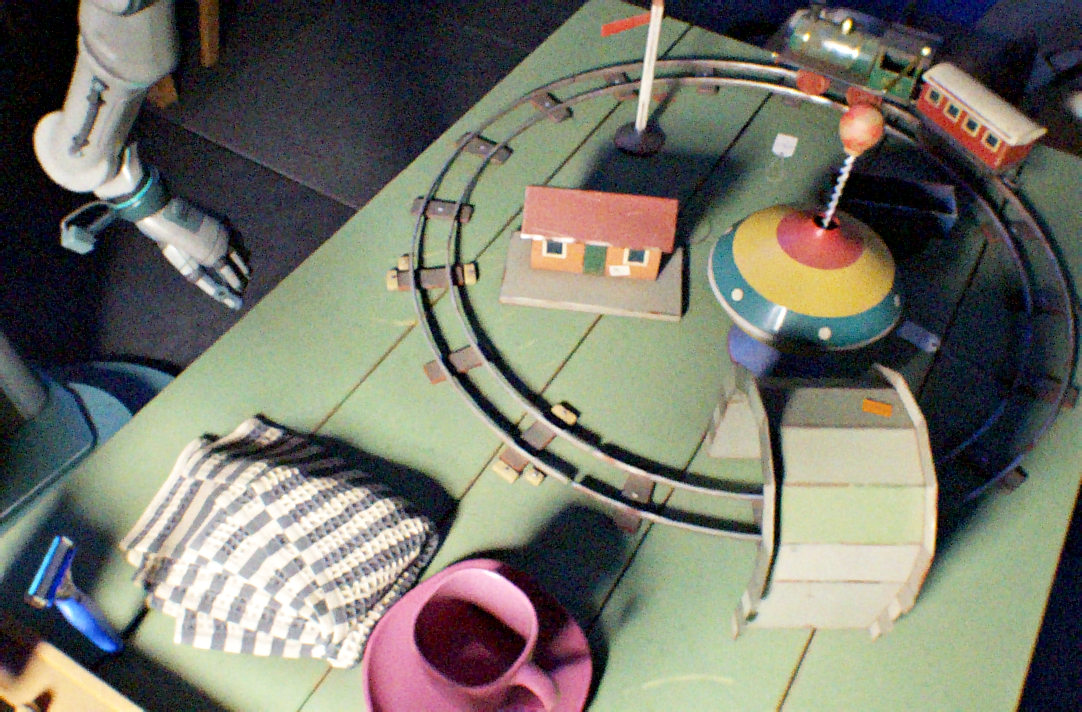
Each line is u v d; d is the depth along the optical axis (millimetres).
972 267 887
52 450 1285
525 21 2256
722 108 1039
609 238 806
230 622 633
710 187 955
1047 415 779
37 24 2223
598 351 817
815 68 1007
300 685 630
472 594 617
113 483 727
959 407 783
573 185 954
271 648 625
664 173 968
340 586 621
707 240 906
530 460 732
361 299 852
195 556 654
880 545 574
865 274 696
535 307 848
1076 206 943
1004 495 730
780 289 695
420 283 858
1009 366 805
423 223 916
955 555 697
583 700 609
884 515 572
